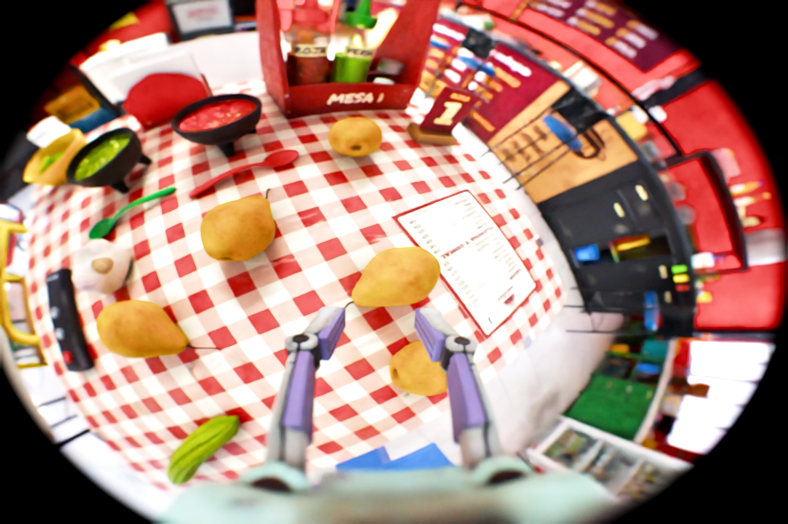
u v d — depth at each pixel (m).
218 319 0.145
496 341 0.219
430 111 0.207
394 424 0.160
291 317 0.165
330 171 0.211
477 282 0.228
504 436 0.912
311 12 0.066
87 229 0.104
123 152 0.089
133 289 0.120
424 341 0.079
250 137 0.192
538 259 0.277
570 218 1.249
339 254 0.192
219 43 0.167
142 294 0.123
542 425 1.029
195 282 0.145
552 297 0.270
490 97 1.122
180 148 0.160
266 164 0.184
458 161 0.278
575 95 0.497
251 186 0.181
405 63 0.196
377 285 0.146
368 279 0.151
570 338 1.305
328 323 0.075
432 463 0.158
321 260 0.186
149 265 0.131
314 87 0.172
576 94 0.488
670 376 0.667
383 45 0.185
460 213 0.246
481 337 0.214
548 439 0.882
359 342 0.176
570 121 0.619
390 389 0.171
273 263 0.172
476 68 0.800
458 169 0.272
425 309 0.095
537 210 1.512
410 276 0.141
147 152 0.143
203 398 0.116
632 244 0.903
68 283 0.079
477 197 0.266
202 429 0.089
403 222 0.218
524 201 1.477
